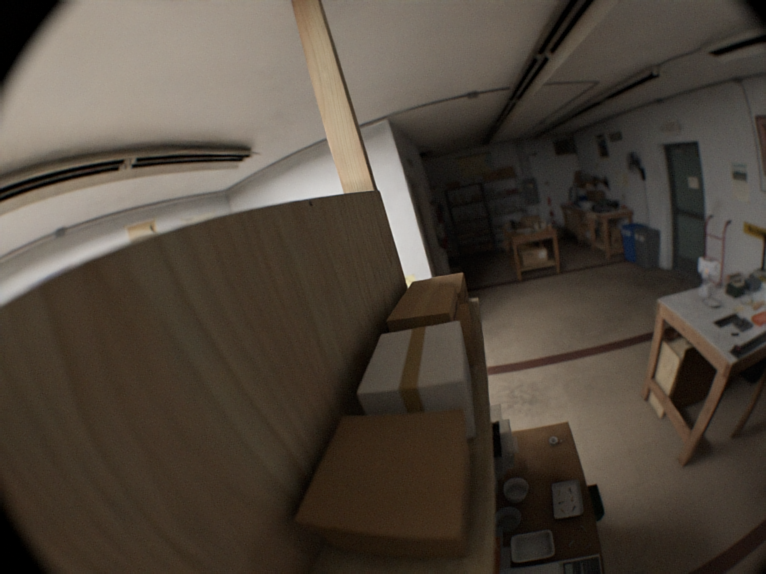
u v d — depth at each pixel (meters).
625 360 2.155
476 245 7.290
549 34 0.934
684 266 3.022
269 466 0.220
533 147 5.976
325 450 0.313
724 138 1.278
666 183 2.849
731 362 0.688
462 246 7.133
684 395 1.284
